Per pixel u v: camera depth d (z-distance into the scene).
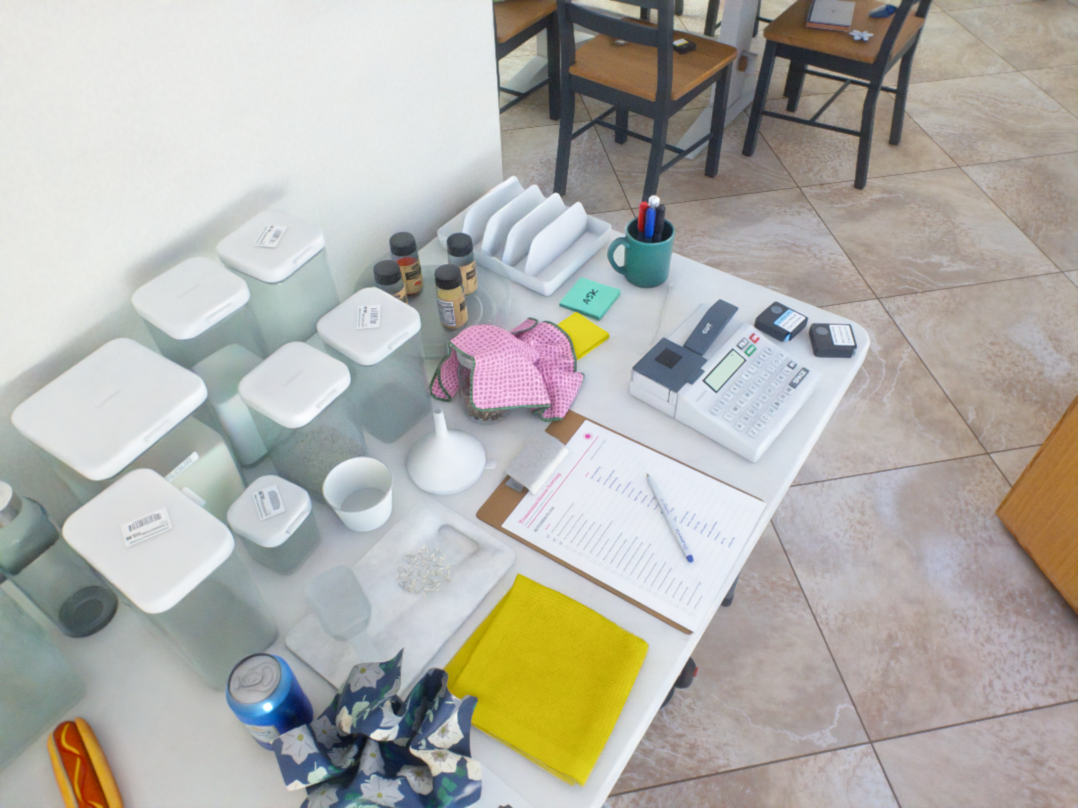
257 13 1.013
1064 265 2.548
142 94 0.932
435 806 0.794
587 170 2.964
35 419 0.894
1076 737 1.588
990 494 1.974
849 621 1.759
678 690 1.664
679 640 0.954
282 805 0.841
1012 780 1.537
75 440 0.872
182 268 1.002
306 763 0.800
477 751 0.873
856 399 2.189
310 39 1.096
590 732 0.872
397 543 1.041
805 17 2.728
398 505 1.090
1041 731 1.597
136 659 0.951
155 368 0.943
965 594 1.797
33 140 0.854
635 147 3.063
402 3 1.209
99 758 0.850
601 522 1.061
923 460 2.047
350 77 1.184
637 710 0.900
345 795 0.791
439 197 1.483
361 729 0.805
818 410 1.189
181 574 0.781
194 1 0.938
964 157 2.971
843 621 1.759
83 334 0.996
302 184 1.192
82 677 0.938
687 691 1.663
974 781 1.537
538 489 1.098
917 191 2.833
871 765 1.560
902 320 2.394
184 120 0.990
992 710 1.626
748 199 2.822
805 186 2.868
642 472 1.114
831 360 1.257
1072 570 1.701
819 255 2.606
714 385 1.158
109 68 0.888
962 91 3.296
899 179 2.885
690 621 0.964
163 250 1.041
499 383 1.114
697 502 1.079
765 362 1.199
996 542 1.884
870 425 2.127
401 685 0.916
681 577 1.004
